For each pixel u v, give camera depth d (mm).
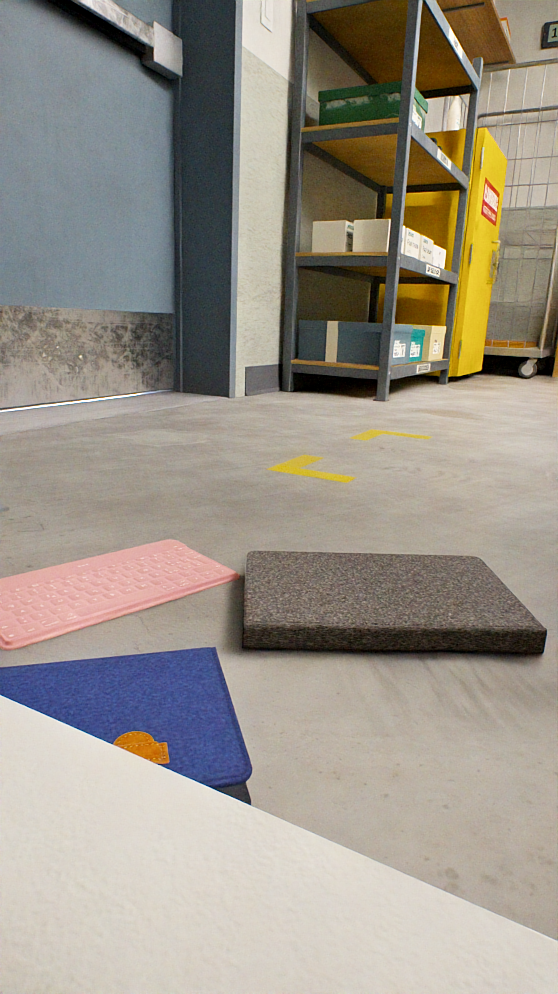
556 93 3864
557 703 457
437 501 972
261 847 62
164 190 1967
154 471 1081
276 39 2010
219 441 1367
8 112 1455
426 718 432
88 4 1530
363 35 2247
